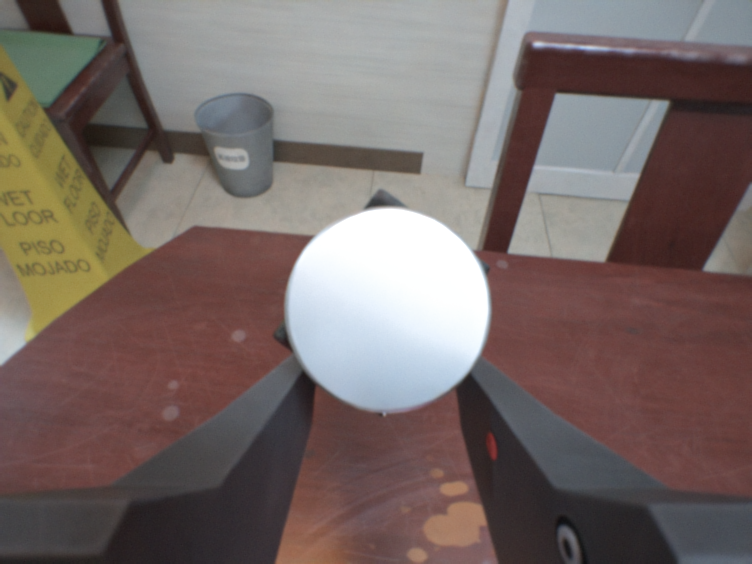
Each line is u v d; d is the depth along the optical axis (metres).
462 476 0.346
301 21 1.411
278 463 0.095
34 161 0.937
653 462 0.359
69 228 1.048
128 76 1.468
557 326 0.434
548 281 0.468
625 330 0.435
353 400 0.093
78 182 1.093
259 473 0.086
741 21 1.274
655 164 0.522
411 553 0.313
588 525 0.061
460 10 1.353
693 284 0.474
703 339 0.432
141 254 1.358
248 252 0.475
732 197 0.541
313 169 1.774
